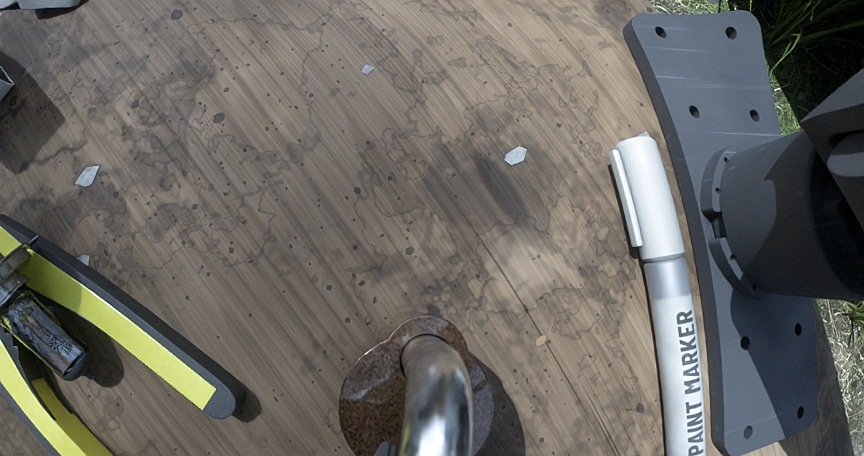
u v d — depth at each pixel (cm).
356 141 15.9
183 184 16.7
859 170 5.7
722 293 14.7
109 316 16.6
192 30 15.2
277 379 18.0
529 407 17.4
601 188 15.4
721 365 15.3
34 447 19.6
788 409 15.2
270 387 18.1
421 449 7.0
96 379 18.6
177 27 15.2
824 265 8.9
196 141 16.3
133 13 15.1
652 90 13.8
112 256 17.5
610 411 17.1
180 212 16.9
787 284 11.4
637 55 13.5
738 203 12.0
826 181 8.3
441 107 15.3
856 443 94.0
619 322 16.4
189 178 16.6
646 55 12.9
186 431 18.8
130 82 15.9
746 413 15.5
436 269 16.6
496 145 15.5
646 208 14.0
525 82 14.8
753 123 12.8
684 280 14.2
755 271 12.8
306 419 18.2
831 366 15.5
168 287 17.6
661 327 15.2
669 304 14.6
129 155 16.6
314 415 18.2
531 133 15.2
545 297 16.5
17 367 17.4
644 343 16.5
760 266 12.2
